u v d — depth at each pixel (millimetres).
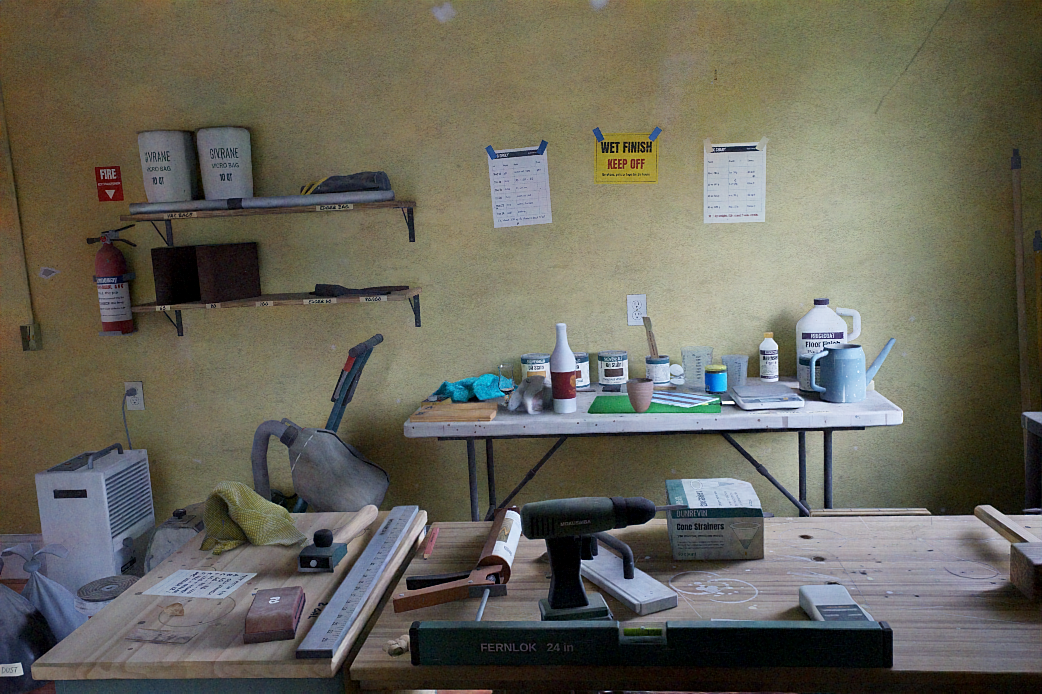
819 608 1251
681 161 3283
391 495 3587
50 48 3460
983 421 3311
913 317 3282
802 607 1312
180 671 1263
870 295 3285
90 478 3215
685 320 3366
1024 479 3327
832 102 3202
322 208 3139
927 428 3335
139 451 3500
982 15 3113
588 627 1181
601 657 1183
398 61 3334
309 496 3043
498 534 1523
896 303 3280
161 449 3658
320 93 3381
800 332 3165
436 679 1206
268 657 1260
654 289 3361
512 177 3351
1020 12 3100
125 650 1308
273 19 3358
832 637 1147
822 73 3191
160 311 3571
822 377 2885
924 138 3189
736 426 2762
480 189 3372
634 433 2862
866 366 3324
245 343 3555
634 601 1318
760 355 3244
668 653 1173
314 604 1423
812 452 3391
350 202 3144
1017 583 1350
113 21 3420
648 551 1563
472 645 1199
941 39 3136
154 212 3221
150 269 3550
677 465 3451
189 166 3334
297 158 3426
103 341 3614
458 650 1202
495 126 3333
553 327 3421
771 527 1647
